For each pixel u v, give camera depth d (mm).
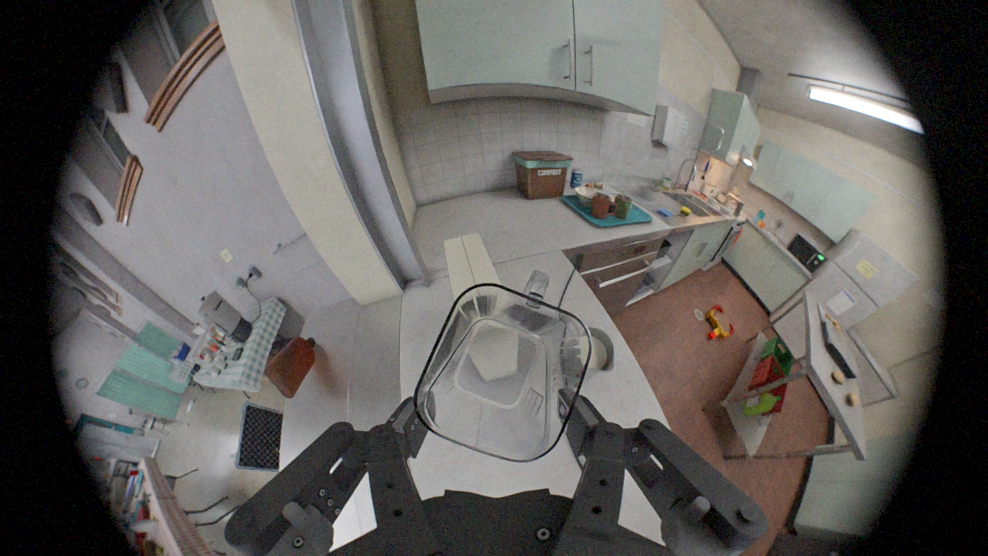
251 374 445
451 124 660
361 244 351
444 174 838
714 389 721
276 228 614
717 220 789
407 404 75
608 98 426
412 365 354
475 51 274
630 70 314
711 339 975
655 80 324
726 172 1110
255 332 593
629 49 239
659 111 631
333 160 209
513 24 209
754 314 969
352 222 308
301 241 759
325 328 421
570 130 781
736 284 1350
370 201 334
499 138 766
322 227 284
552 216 723
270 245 649
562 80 377
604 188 978
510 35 241
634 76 332
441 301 468
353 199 280
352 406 279
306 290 1002
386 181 287
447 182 874
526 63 325
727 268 1583
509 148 816
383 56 311
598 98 449
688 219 747
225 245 412
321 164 201
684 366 954
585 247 599
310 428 218
